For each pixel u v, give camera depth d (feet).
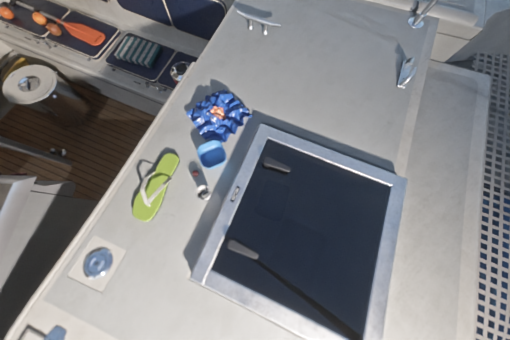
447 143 3.080
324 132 2.503
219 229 1.999
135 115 6.093
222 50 2.908
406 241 2.635
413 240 2.640
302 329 1.748
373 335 1.744
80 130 5.915
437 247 2.618
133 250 2.059
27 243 2.466
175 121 2.534
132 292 1.943
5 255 2.264
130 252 2.053
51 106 5.095
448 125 3.177
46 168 5.544
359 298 2.025
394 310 2.397
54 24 4.794
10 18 5.036
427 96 3.345
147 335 1.841
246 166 2.209
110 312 1.895
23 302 2.467
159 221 2.150
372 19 3.111
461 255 2.594
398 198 2.112
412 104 2.644
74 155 5.669
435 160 2.993
